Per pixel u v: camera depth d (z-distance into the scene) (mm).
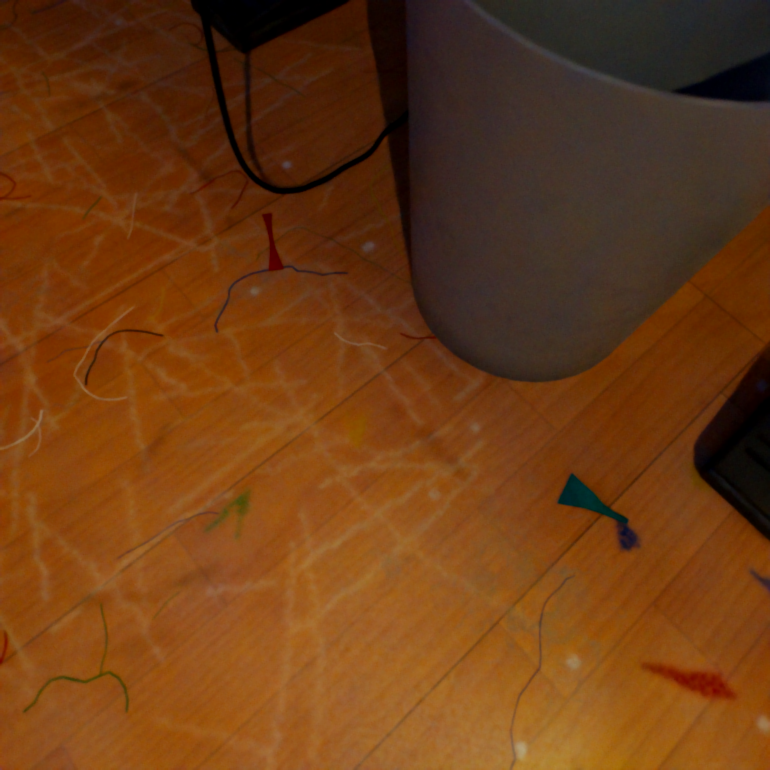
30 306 476
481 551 420
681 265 323
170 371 460
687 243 298
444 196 331
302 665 383
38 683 369
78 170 535
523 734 375
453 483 439
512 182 280
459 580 411
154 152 549
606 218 276
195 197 531
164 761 357
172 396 452
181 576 400
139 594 394
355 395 462
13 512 410
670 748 377
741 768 375
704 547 431
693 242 299
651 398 478
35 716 362
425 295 453
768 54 356
